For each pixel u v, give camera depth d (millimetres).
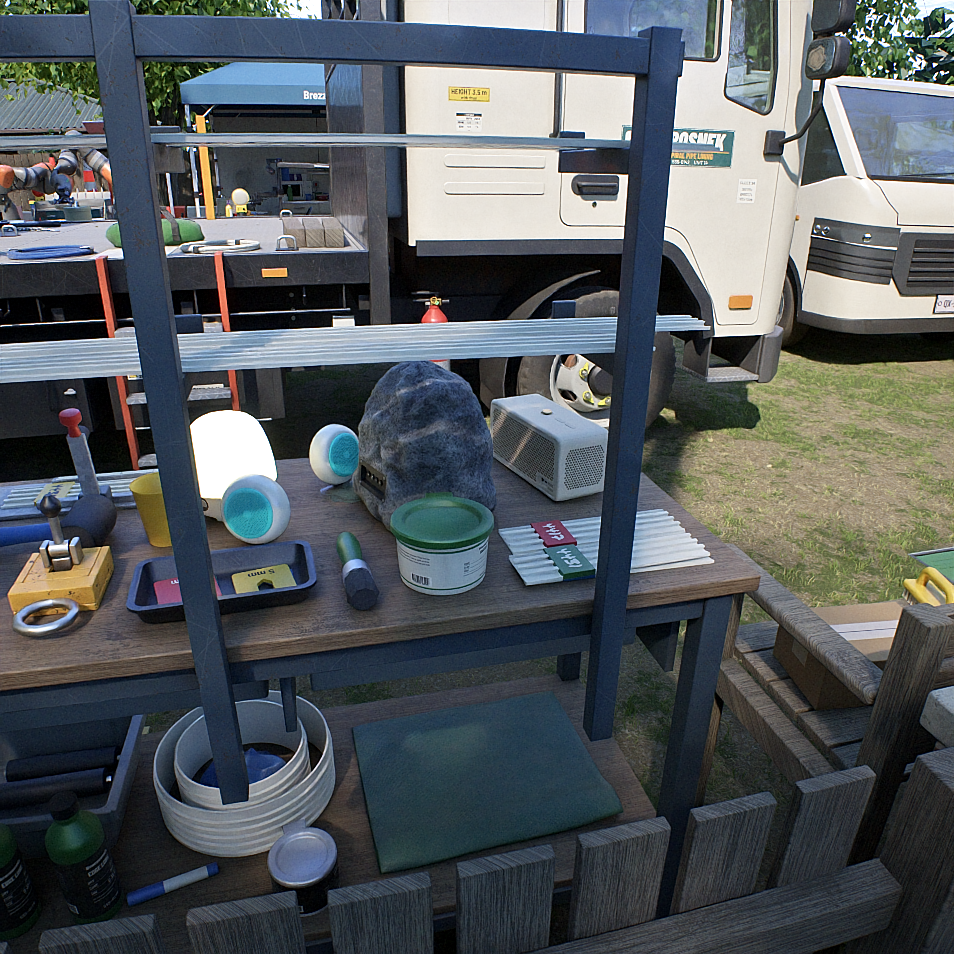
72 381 2698
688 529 1049
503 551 983
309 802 1181
